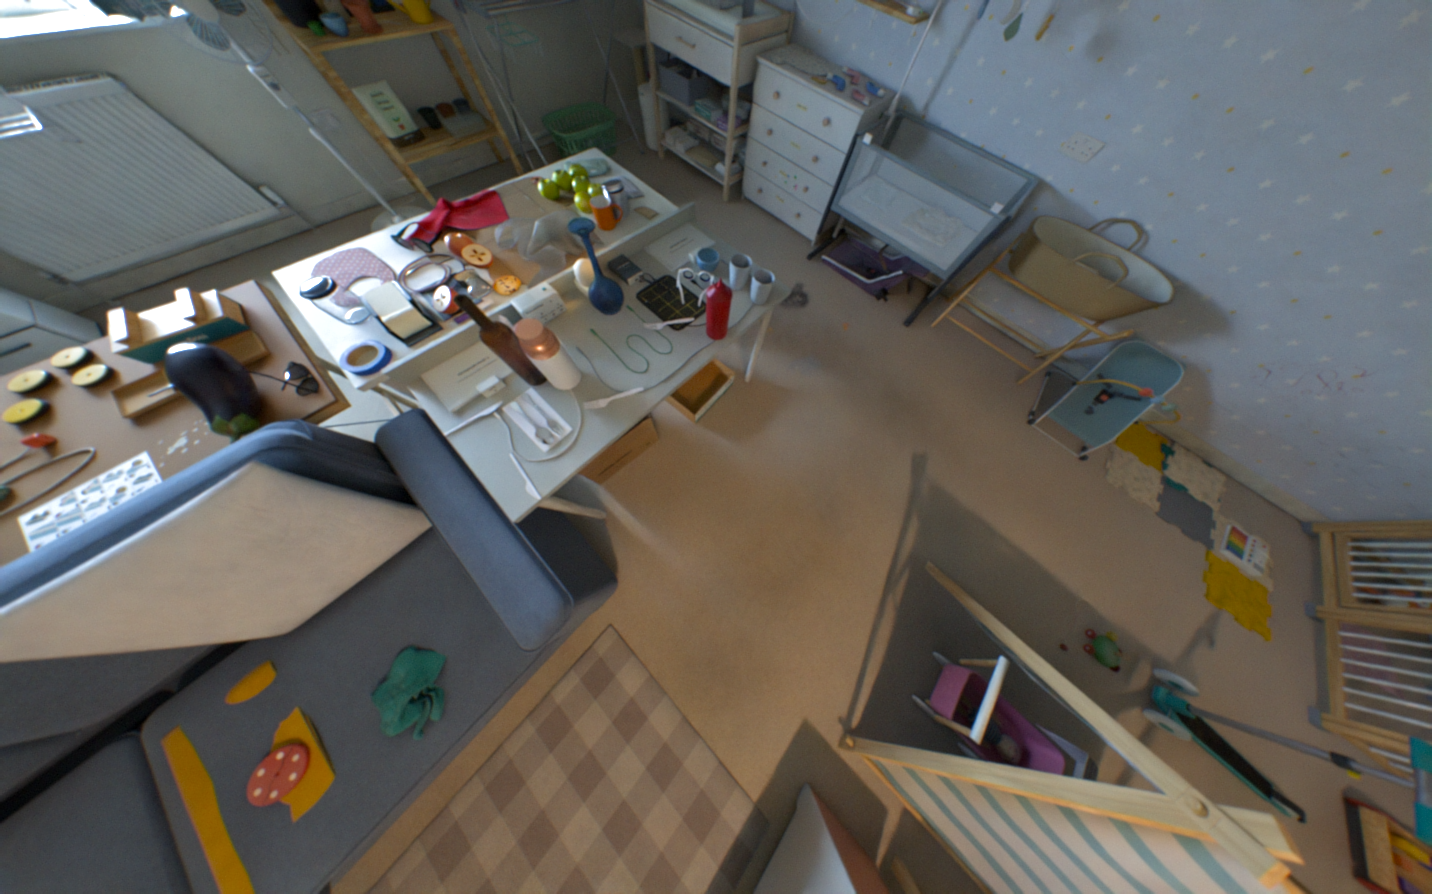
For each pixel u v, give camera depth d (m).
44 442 0.715
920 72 1.690
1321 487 1.674
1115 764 1.245
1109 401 1.787
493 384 0.863
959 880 1.069
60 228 1.429
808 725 1.204
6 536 0.648
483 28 2.010
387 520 0.835
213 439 0.765
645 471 1.559
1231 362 1.605
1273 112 1.148
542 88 2.415
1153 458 1.881
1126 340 1.824
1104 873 0.722
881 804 1.130
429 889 0.951
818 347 2.006
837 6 1.743
